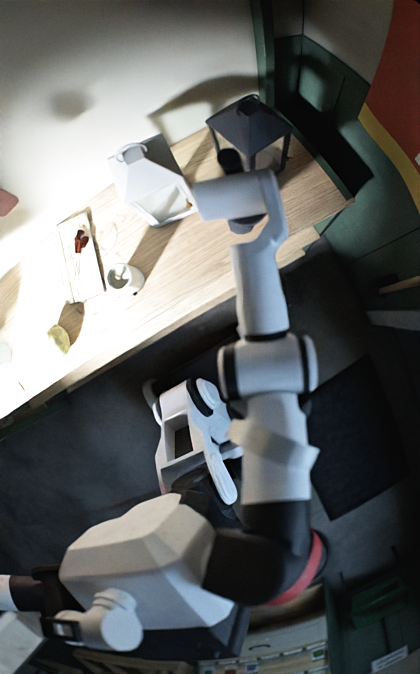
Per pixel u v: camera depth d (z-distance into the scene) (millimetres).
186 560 301
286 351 373
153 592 286
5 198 398
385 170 547
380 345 1309
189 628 267
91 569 328
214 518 460
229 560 274
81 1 162
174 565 291
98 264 771
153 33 290
